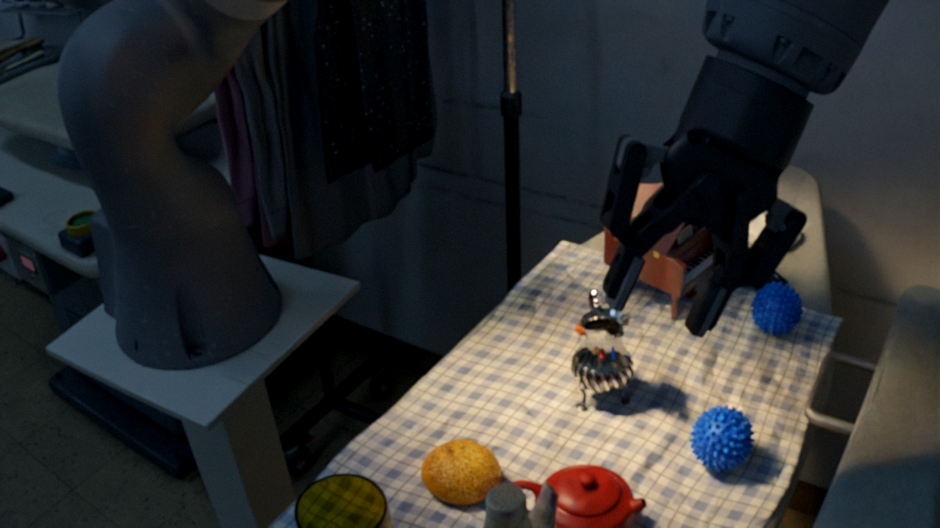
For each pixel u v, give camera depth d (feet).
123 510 6.115
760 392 2.813
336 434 6.927
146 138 2.757
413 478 2.537
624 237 1.640
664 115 5.049
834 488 1.834
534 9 5.167
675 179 1.599
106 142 2.695
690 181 1.603
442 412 2.798
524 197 5.964
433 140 5.729
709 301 1.716
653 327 3.168
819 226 3.810
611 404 2.803
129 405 6.948
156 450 6.506
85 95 2.600
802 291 3.341
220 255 3.189
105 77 2.583
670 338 3.104
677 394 2.830
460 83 5.772
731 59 1.523
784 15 1.392
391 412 2.800
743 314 3.215
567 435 2.682
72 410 7.161
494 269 6.464
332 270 7.564
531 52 5.341
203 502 6.231
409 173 5.631
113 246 3.177
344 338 7.952
